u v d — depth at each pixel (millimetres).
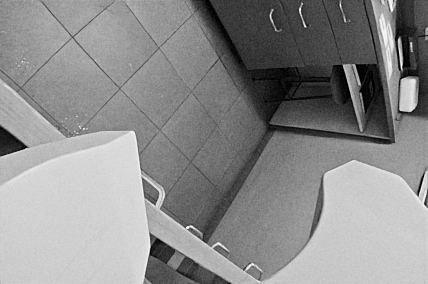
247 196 1768
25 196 52
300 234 1421
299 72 2071
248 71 1838
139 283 104
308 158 1720
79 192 69
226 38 1654
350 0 981
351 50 1165
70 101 1094
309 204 1509
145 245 116
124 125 1276
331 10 1067
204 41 1539
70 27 1044
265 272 1378
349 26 1077
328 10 1075
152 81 1346
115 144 82
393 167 1383
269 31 1349
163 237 391
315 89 2063
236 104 1800
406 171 1326
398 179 66
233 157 1854
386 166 1410
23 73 946
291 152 1824
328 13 1087
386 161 1429
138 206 106
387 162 1421
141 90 1312
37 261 55
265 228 1550
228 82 1719
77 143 76
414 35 1164
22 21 916
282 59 1452
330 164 1609
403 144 1432
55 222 61
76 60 1085
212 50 1589
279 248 1428
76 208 68
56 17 996
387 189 57
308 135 1846
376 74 1651
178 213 1582
